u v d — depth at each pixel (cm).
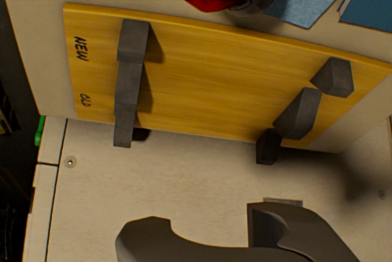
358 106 59.9
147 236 15.6
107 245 66.7
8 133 317.6
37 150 351.5
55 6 42.4
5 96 251.0
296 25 43.6
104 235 67.3
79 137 73.2
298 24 40.7
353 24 42.2
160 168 74.0
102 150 73.1
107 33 45.2
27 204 590.7
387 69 47.6
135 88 51.4
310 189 78.3
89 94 59.2
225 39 45.3
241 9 27.1
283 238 14.0
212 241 70.6
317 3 37.3
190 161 75.7
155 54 48.9
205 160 76.4
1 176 449.7
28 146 343.5
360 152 84.2
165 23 43.2
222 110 61.8
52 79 57.8
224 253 13.3
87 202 68.9
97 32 45.1
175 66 51.2
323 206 77.5
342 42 45.5
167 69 51.9
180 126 68.1
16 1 41.3
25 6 42.2
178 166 74.9
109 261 65.7
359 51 46.8
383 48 45.5
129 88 51.3
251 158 78.4
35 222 65.9
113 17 42.5
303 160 80.5
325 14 41.3
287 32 45.0
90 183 70.3
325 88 47.1
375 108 60.0
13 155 370.8
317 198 77.9
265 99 57.7
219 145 78.1
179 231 70.2
